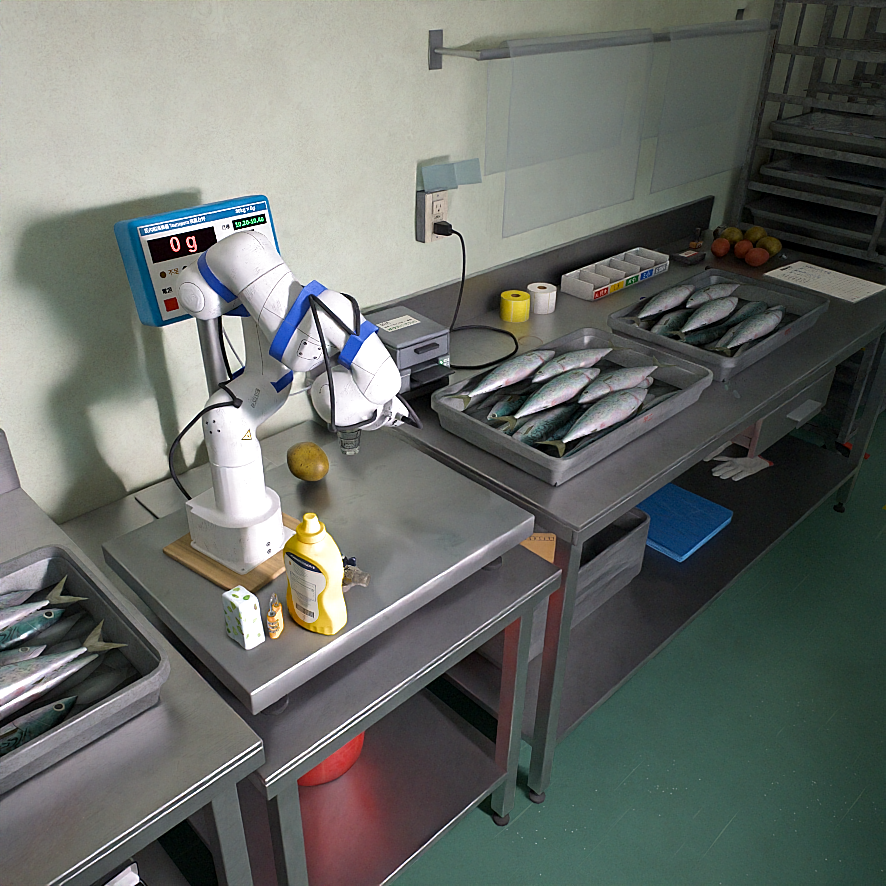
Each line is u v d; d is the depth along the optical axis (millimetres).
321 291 1082
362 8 1666
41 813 958
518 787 1973
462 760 1799
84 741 1026
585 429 1578
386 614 1269
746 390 1912
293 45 1590
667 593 2276
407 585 1310
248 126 1589
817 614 2506
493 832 1872
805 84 3157
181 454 1775
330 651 1204
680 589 2292
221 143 1564
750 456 1957
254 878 1565
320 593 1170
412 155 1908
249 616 1163
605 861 1817
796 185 2913
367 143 1805
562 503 1512
